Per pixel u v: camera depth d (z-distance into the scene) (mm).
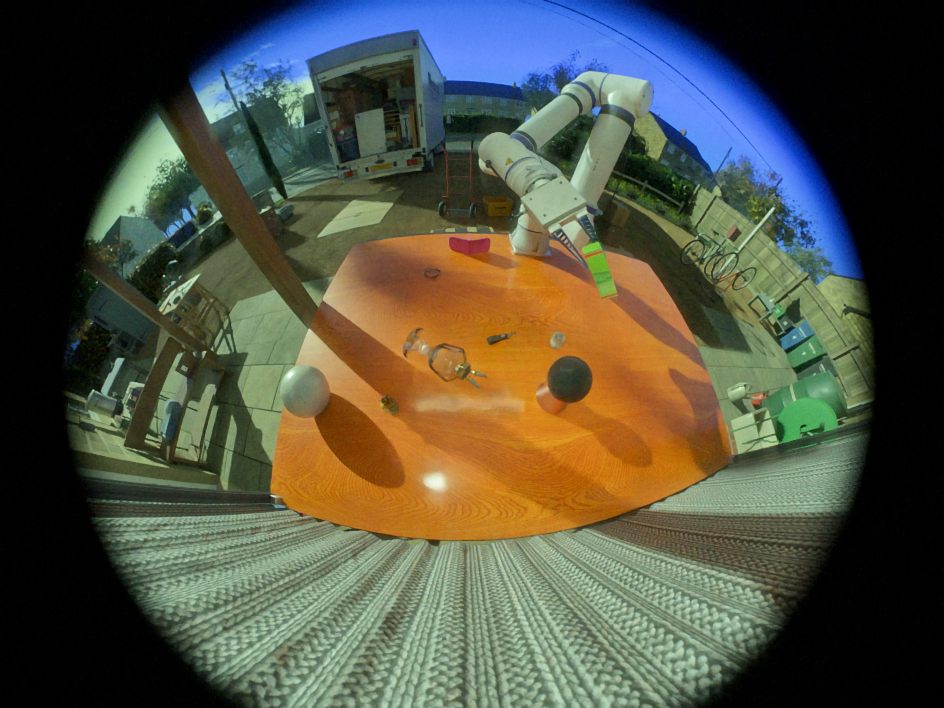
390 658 76
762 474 224
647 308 812
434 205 2913
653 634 58
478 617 149
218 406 1312
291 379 452
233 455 1123
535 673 61
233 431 1222
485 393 614
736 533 116
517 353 674
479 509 473
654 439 537
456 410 591
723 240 2359
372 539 400
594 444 543
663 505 395
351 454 524
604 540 326
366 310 755
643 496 457
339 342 690
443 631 117
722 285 2704
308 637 68
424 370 644
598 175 473
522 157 304
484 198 2536
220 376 1316
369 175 3256
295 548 243
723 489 293
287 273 739
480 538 437
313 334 709
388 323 725
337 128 2148
